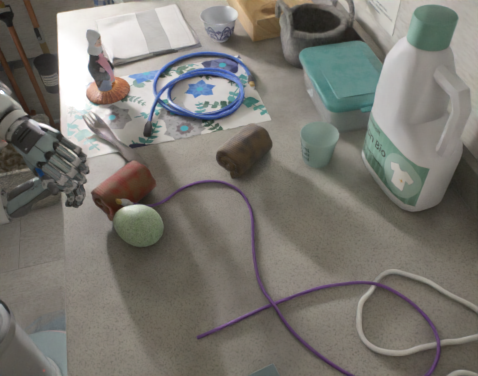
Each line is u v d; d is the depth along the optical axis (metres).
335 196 0.734
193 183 0.757
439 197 0.691
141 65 0.992
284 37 0.931
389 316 0.599
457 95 0.563
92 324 0.606
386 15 0.850
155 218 0.654
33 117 1.941
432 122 0.639
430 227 0.689
